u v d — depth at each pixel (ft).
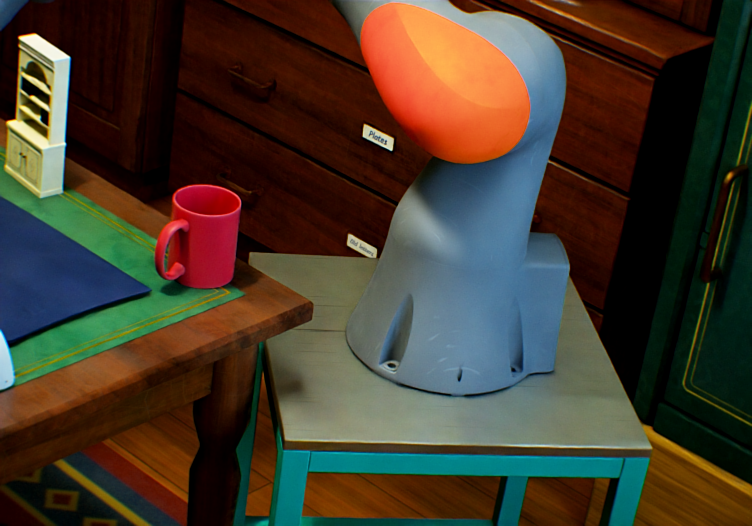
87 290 6.768
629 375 10.796
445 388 7.212
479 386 7.244
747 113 8.799
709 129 8.961
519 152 7.057
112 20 12.408
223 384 7.049
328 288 7.861
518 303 7.296
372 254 11.305
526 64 6.772
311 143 11.407
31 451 6.409
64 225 7.278
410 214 7.161
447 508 10.219
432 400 7.178
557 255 7.348
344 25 10.930
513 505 8.858
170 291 6.929
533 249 7.354
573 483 10.609
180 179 12.373
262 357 7.521
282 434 6.839
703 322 9.334
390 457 6.916
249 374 7.082
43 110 7.361
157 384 6.480
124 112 12.582
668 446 9.648
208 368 7.004
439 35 6.723
